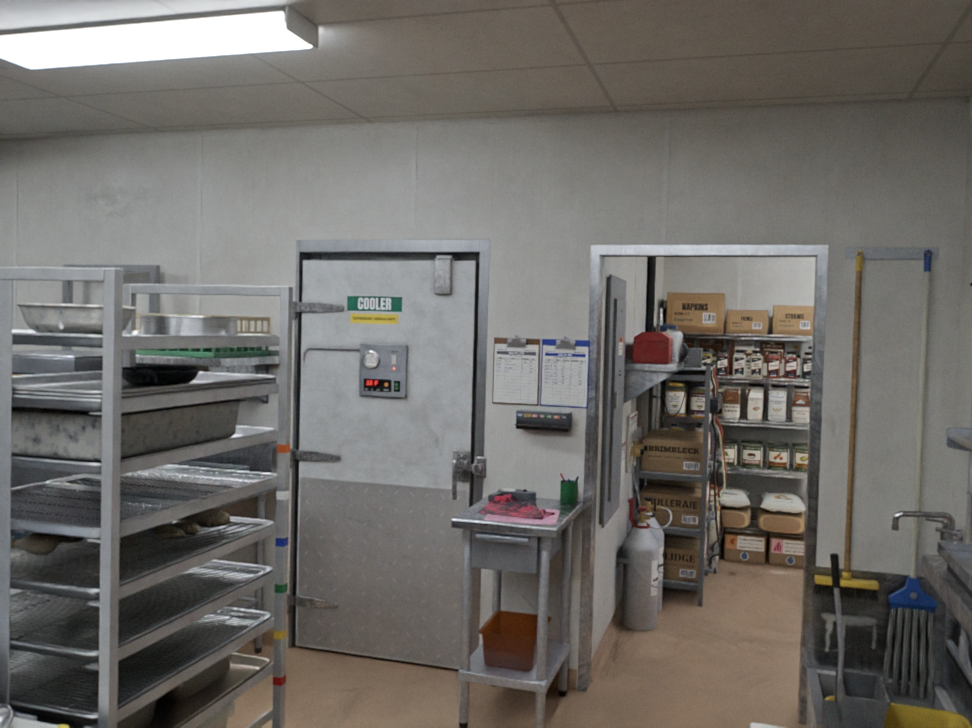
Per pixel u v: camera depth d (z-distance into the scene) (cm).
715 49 301.9
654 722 371.7
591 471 398.1
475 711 377.6
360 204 428.1
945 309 354.8
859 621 366.7
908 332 359.0
